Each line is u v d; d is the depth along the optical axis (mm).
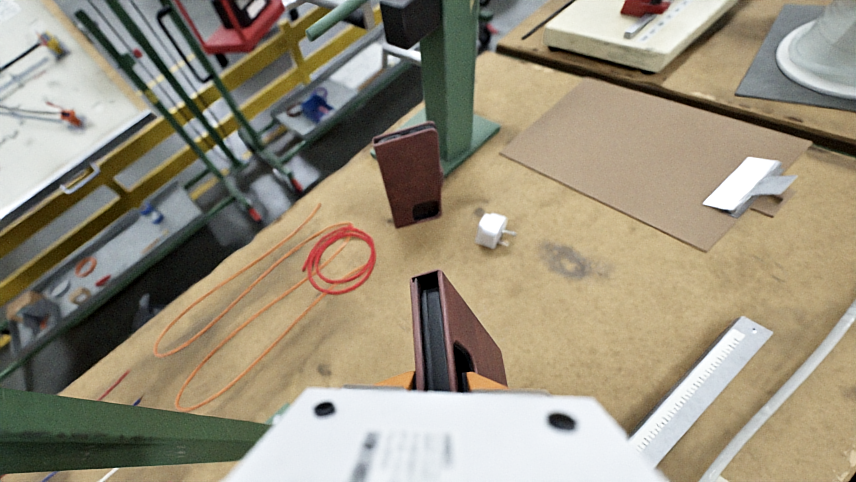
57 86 1151
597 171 450
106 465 178
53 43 1111
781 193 376
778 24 485
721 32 509
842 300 319
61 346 1830
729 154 413
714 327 336
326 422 74
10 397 139
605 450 57
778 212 370
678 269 370
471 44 388
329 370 422
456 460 58
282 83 2148
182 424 220
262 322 482
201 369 472
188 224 1724
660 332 346
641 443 299
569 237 420
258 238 564
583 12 553
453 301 142
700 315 344
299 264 514
